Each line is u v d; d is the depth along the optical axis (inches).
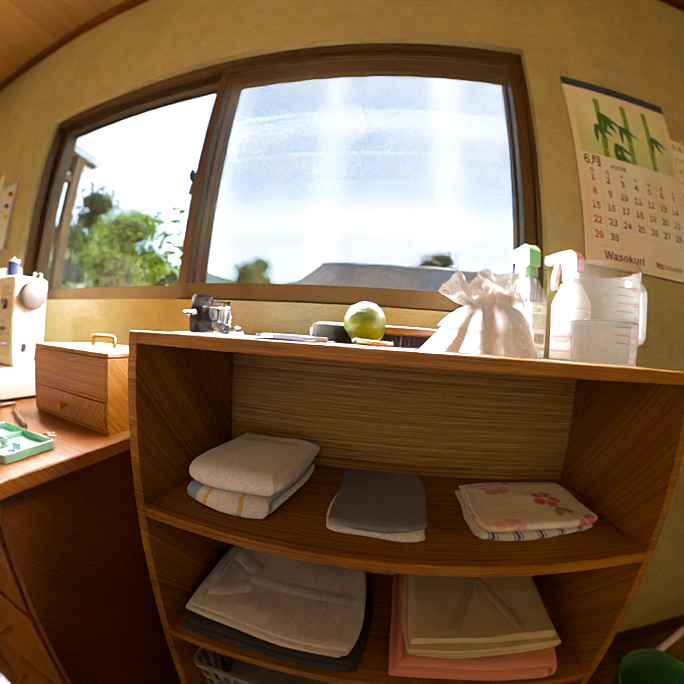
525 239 24.27
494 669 12.94
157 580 15.20
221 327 18.19
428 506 19.13
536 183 23.60
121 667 12.76
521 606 16.07
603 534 14.02
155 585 15.23
